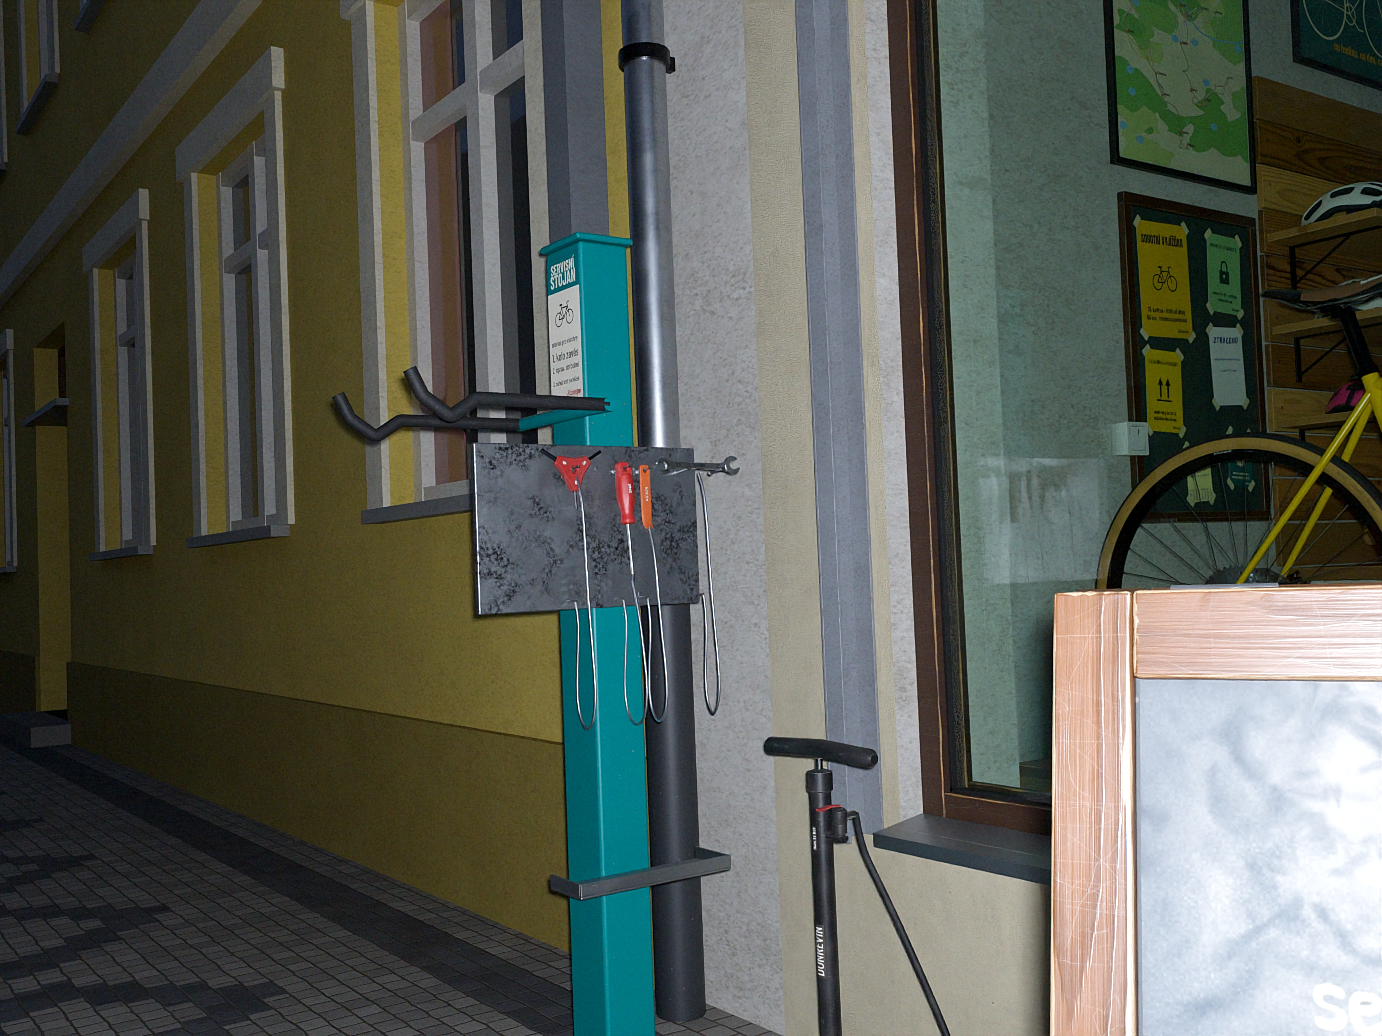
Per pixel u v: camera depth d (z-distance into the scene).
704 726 2.799
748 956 2.682
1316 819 0.610
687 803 2.723
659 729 2.725
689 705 2.745
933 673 2.365
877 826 2.359
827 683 2.347
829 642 2.342
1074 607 0.682
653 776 2.733
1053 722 0.675
